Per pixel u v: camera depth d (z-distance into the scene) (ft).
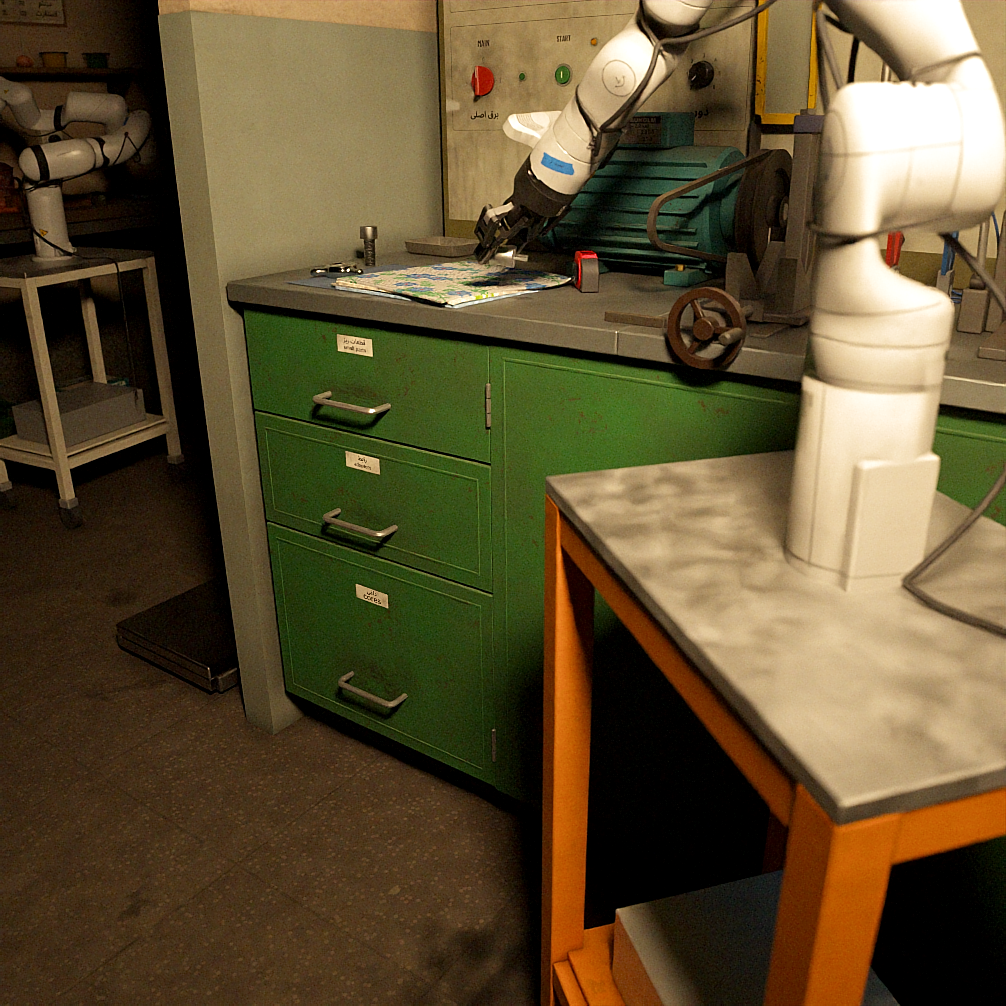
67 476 8.774
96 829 5.105
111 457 10.465
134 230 11.563
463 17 5.523
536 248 5.742
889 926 3.794
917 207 1.873
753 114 4.744
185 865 4.857
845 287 1.940
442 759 5.126
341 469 4.859
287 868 4.841
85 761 5.660
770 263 4.035
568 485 2.789
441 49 5.682
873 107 1.816
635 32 3.128
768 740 1.696
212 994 4.117
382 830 5.106
